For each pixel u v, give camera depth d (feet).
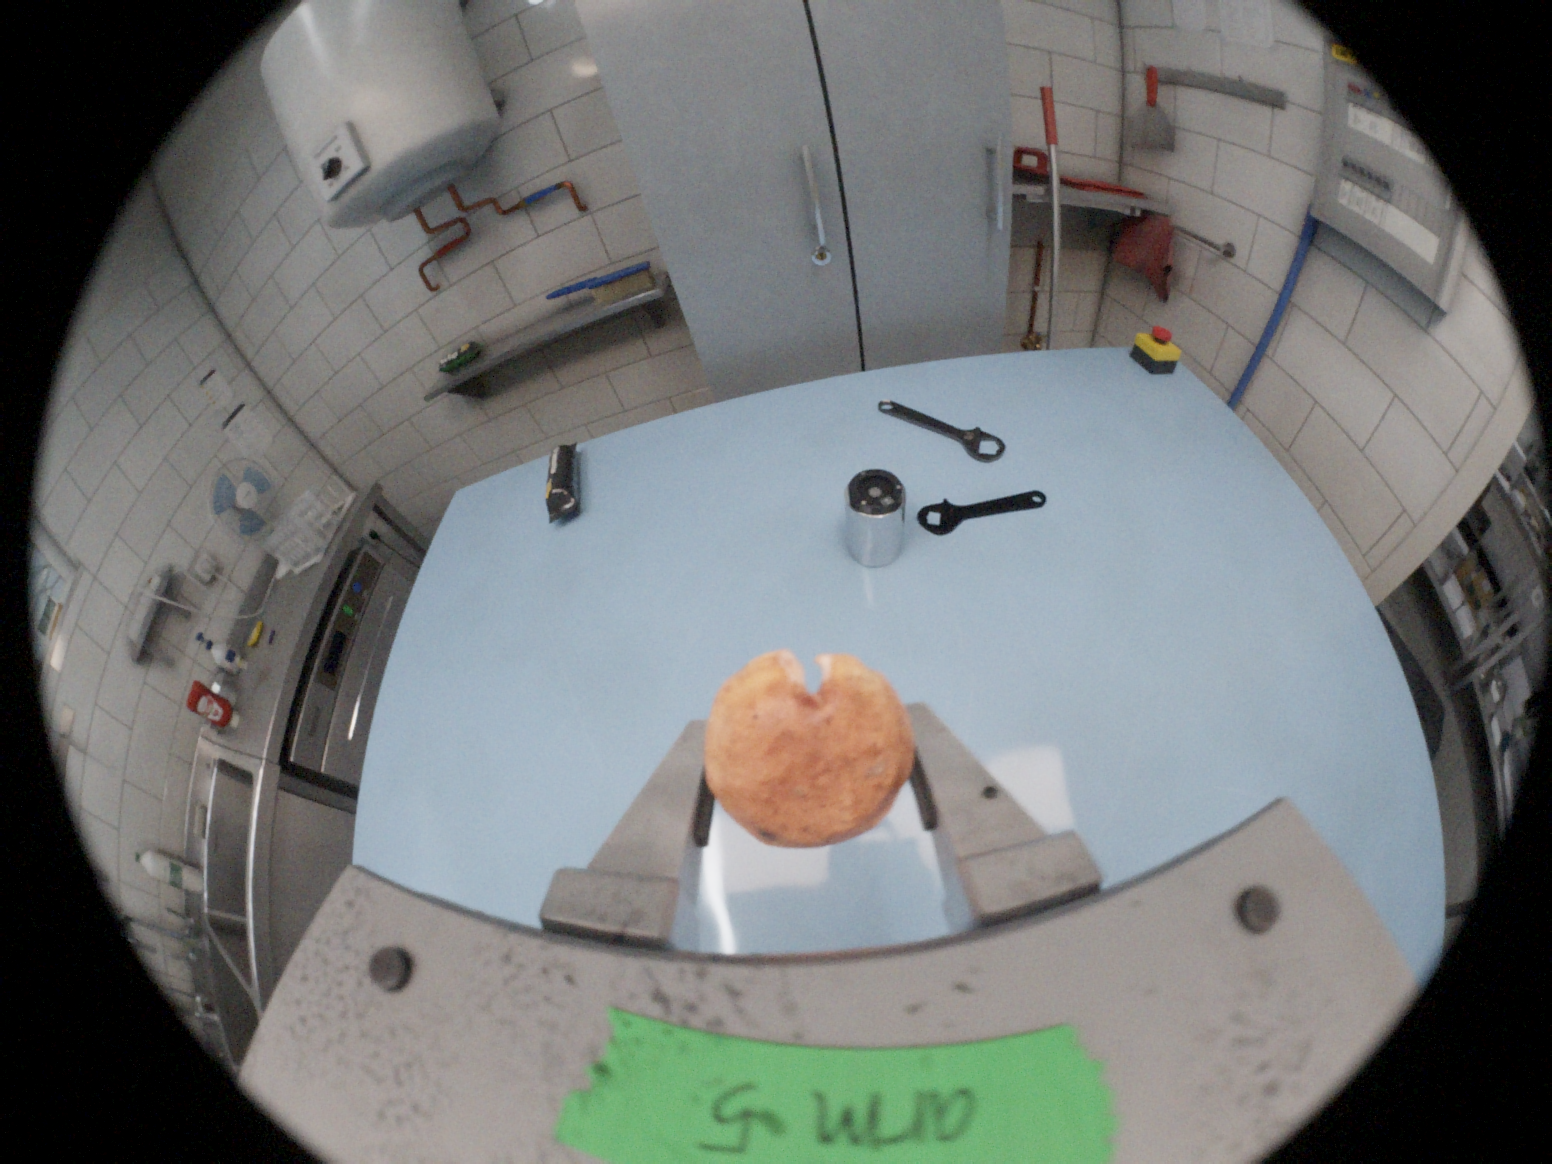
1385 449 0.889
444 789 1.272
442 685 1.567
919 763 0.255
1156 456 1.571
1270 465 1.396
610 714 1.373
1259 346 1.625
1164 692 1.041
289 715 1.739
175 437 1.208
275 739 1.437
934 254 1.968
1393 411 0.752
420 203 1.553
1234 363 2.049
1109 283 3.157
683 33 0.900
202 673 1.509
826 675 0.228
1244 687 0.947
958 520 1.540
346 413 3.166
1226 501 1.354
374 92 0.582
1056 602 1.306
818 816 0.216
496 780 1.277
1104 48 1.196
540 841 1.132
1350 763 0.603
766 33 0.949
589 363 3.610
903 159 1.522
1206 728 0.931
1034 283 3.314
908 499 1.675
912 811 1.048
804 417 2.101
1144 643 1.147
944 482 1.693
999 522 1.533
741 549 1.682
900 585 1.463
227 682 1.630
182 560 1.407
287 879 1.070
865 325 2.327
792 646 1.408
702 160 1.466
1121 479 1.537
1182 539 1.315
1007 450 1.738
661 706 1.362
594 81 1.609
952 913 0.167
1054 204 2.037
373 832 1.163
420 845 1.131
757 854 1.049
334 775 1.846
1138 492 1.482
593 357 3.569
